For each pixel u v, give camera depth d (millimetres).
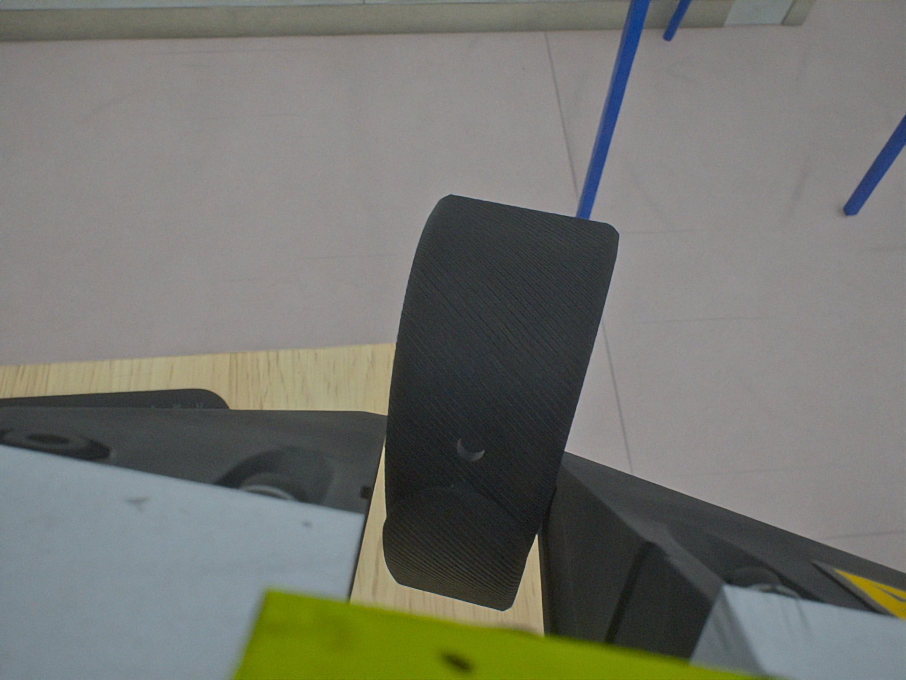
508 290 81
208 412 82
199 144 1406
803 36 1626
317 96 1472
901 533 1173
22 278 1266
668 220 1398
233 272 1295
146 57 1487
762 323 1317
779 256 1379
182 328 1245
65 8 1431
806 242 1396
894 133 1277
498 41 1564
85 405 413
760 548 70
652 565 63
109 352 1219
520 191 1405
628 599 67
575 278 81
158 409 77
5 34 1463
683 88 1540
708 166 1458
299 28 1516
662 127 1493
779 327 1316
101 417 67
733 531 76
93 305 1253
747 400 1253
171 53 1496
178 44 1507
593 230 88
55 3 1419
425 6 1496
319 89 1480
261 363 432
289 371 431
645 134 1482
